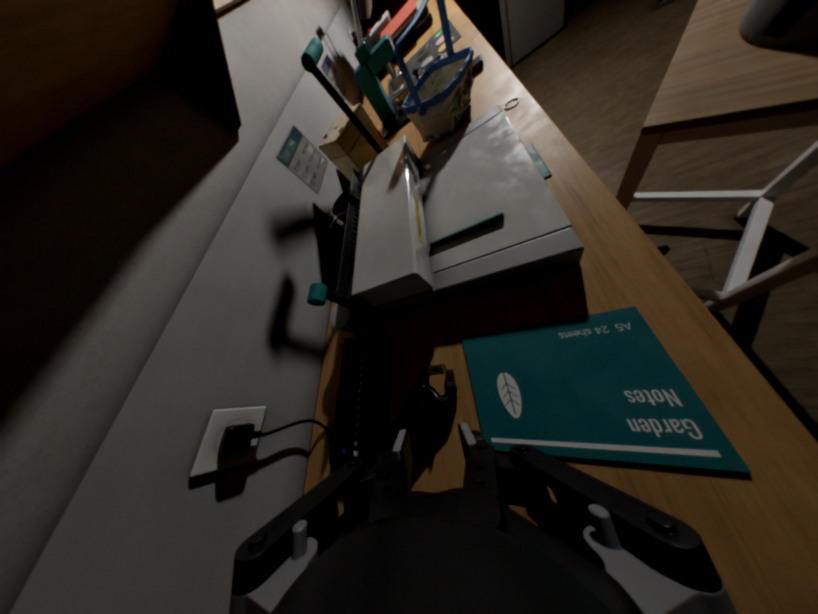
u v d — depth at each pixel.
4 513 0.195
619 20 1.421
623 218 0.270
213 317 0.357
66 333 0.246
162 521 0.257
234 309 0.386
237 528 0.310
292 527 0.070
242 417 0.345
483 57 0.626
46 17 0.191
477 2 2.939
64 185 0.275
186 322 0.326
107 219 0.298
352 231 0.433
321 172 0.727
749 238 0.660
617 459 0.198
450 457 0.279
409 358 0.374
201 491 0.290
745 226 0.756
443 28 0.484
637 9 1.372
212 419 0.314
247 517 0.322
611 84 1.274
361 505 0.095
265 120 0.599
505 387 0.271
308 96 0.794
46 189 0.263
